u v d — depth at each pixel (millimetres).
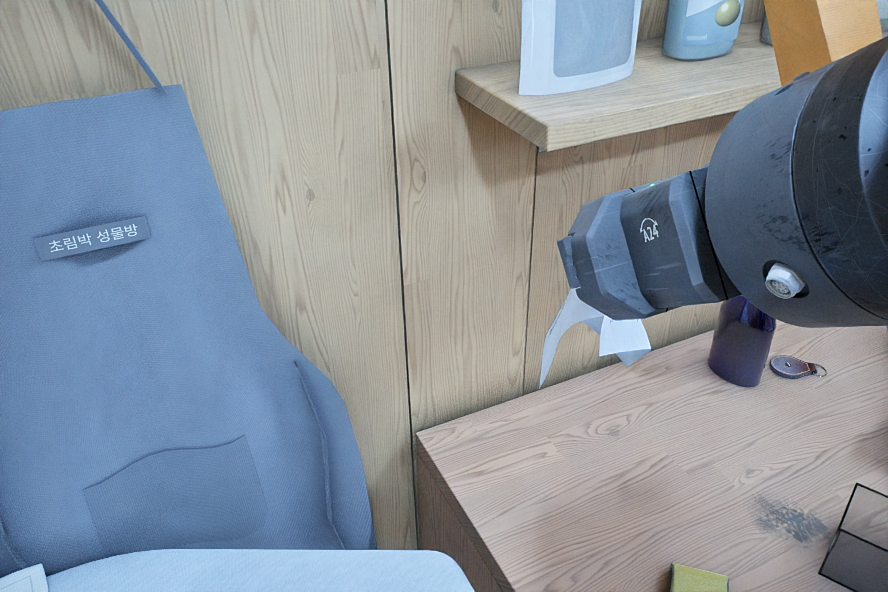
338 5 662
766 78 701
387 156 762
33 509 756
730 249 245
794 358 1075
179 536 866
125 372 723
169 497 828
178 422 775
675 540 822
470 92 723
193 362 734
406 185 790
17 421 701
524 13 635
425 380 952
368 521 977
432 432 972
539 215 894
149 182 630
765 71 719
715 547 813
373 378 911
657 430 967
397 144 760
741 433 959
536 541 824
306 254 779
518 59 771
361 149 745
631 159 913
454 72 746
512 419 990
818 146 204
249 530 884
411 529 1099
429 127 766
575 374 1081
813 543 815
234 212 720
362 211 782
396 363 915
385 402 941
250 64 655
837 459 918
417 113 752
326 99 702
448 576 755
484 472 912
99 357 693
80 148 596
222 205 672
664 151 930
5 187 584
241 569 767
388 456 995
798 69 240
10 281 627
